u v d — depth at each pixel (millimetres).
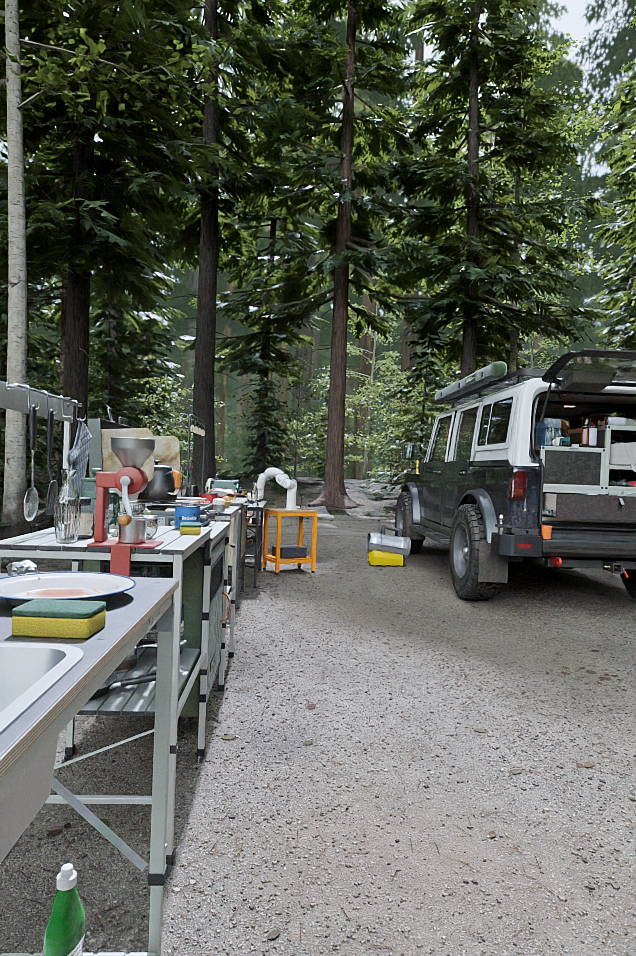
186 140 11118
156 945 1142
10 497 6966
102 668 691
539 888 1622
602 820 1958
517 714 2807
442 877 1651
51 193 10200
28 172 9101
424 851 1762
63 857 1673
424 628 4292
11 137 6941
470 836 1843
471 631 4270
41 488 8498
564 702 2978
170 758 1649
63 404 1977
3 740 471
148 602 957
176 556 1640
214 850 1729
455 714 2778
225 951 1371
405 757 2339
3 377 8103
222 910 1497
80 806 1124
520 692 3096
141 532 1673
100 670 683
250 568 6545
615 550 4570
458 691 3075
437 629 4289
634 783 2206
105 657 700
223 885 1585
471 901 1562
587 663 3627
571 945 1428
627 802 2074
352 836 1820
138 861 1131
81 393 9861
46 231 8462
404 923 1477
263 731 2521
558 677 3353
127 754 2277
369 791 2076
